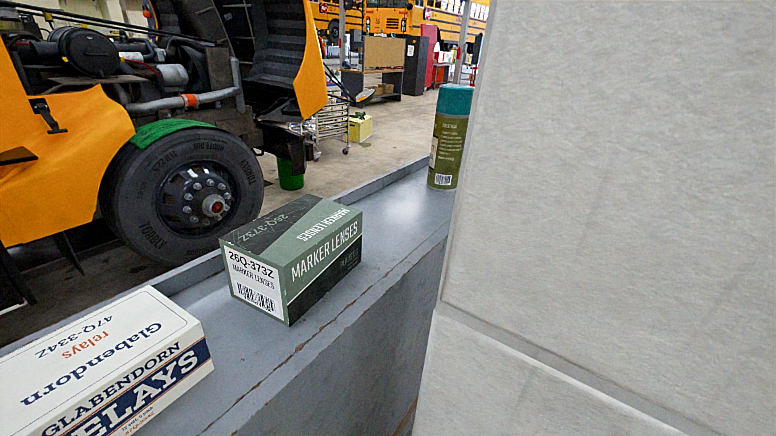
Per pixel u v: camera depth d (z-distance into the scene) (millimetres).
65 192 1616
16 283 1566
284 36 2698
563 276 174
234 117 3021
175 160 2064
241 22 3603
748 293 133
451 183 678
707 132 123
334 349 340
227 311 359
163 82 2541
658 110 128
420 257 472
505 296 199
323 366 333
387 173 689
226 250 343
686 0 114
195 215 2245
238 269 347
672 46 120
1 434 188
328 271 382
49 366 226
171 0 3222
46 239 2657
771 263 126
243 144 2424
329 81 5770
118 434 237
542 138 156
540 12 138
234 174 2448
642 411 178
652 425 176
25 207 1509
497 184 176
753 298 133
